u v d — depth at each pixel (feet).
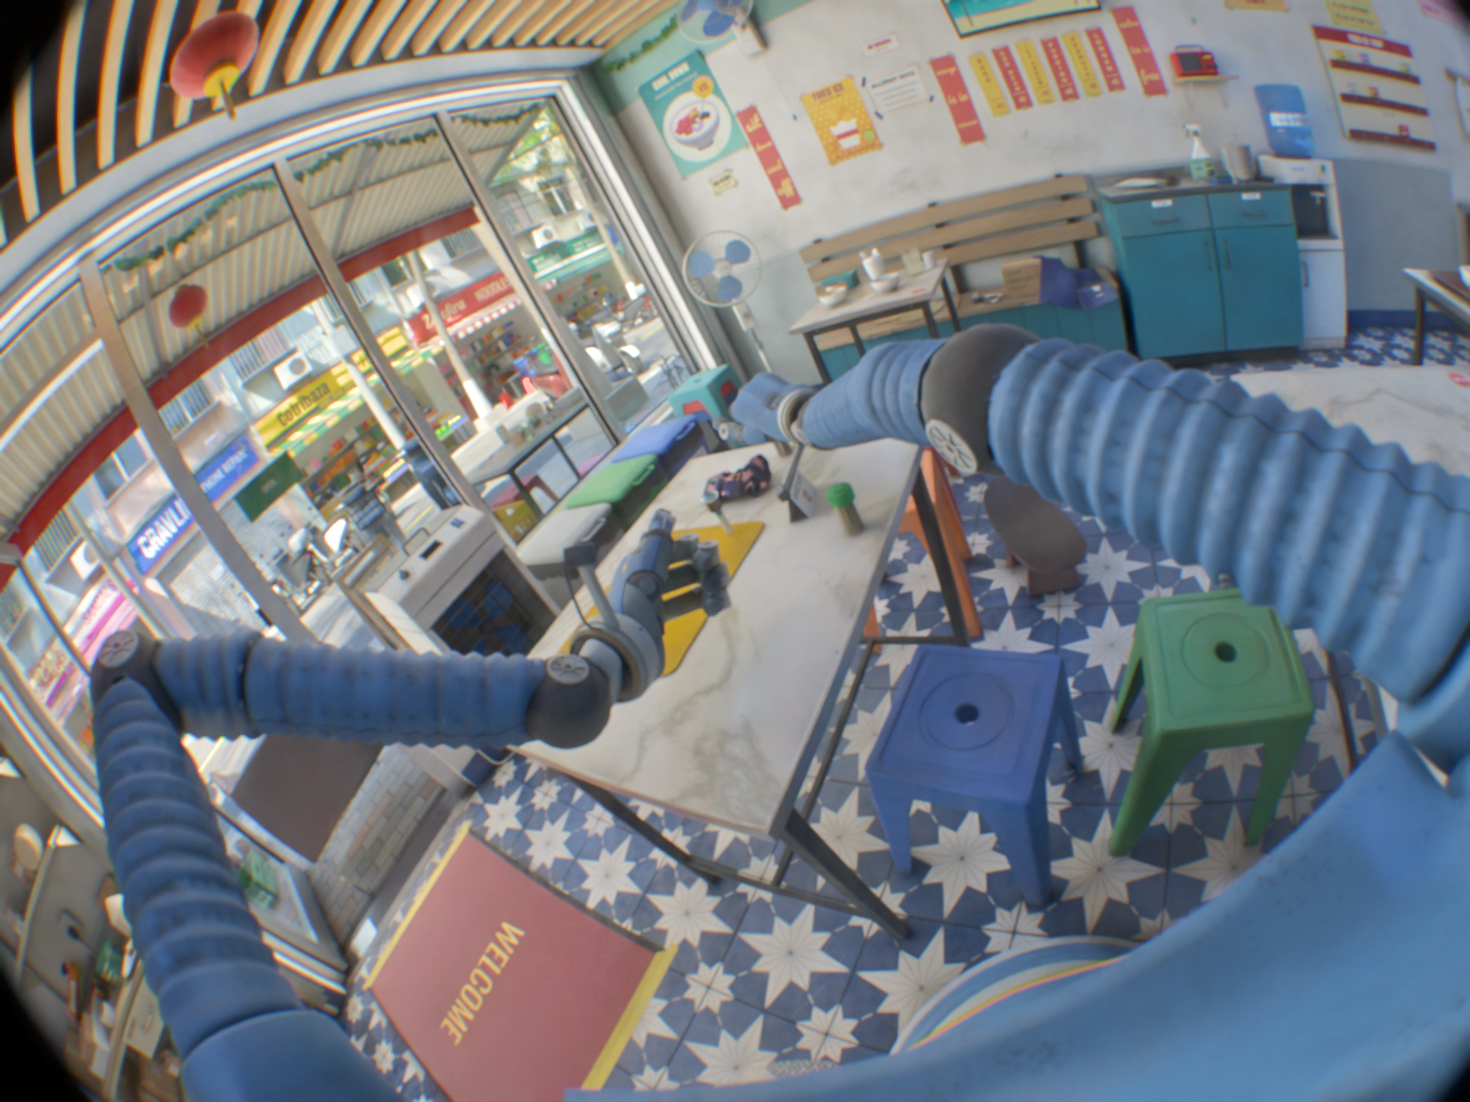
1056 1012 0.333
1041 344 0.937
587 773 2.021
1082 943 1.982
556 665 1.353
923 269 6.826
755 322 9.630
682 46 6.951
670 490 3.994
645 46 6.916
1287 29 2.452
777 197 8.614
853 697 4.243
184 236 3.096
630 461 7.290
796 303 9.979
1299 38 2.415
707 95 7.563
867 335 8.520
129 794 0.440
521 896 4.259
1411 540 0.319
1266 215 4.251
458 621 5.257
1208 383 0.680
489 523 5.242
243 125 2.677
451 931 4.074
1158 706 2.061
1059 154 6.200
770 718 1.893
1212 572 0.652
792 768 1.679
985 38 5.333
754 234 9.289
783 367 11.096
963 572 4.502
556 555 5.903
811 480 3.182
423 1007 3.295
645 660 1.561
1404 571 0.326
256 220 5.031
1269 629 1.960
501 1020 3.108
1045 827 2.371
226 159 2.858
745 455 3.911
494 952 3.760
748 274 9.917
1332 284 4.342
